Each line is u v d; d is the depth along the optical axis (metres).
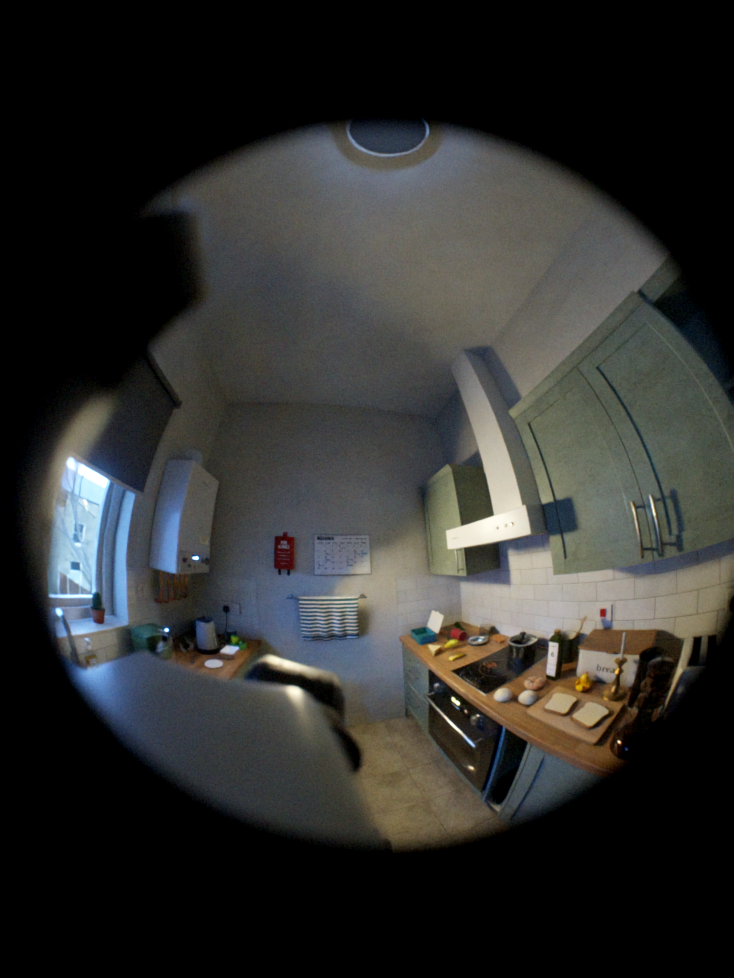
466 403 1.362
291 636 1.146
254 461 1.540
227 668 0.592
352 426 1.908
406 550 1.617
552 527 0.613
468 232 0.479
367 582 1.449
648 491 0.259
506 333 1.076
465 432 1.694
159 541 0.707
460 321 1.104
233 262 0.506
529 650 0.651
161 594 0.636
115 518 0.485
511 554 1.122
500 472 1.059
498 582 1.189
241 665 0.682
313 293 0.871
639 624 0.261
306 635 1.148
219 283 0.595
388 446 1.928
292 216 0.360
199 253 0.340
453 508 1.322
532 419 0.714
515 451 1.027
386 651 1.267
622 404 0.323
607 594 0.467
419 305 1.009
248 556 1.276
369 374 1.614
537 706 0.293
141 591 0.514
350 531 1.560
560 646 0.450
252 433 1.619
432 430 2.156
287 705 0.063
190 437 1.114
